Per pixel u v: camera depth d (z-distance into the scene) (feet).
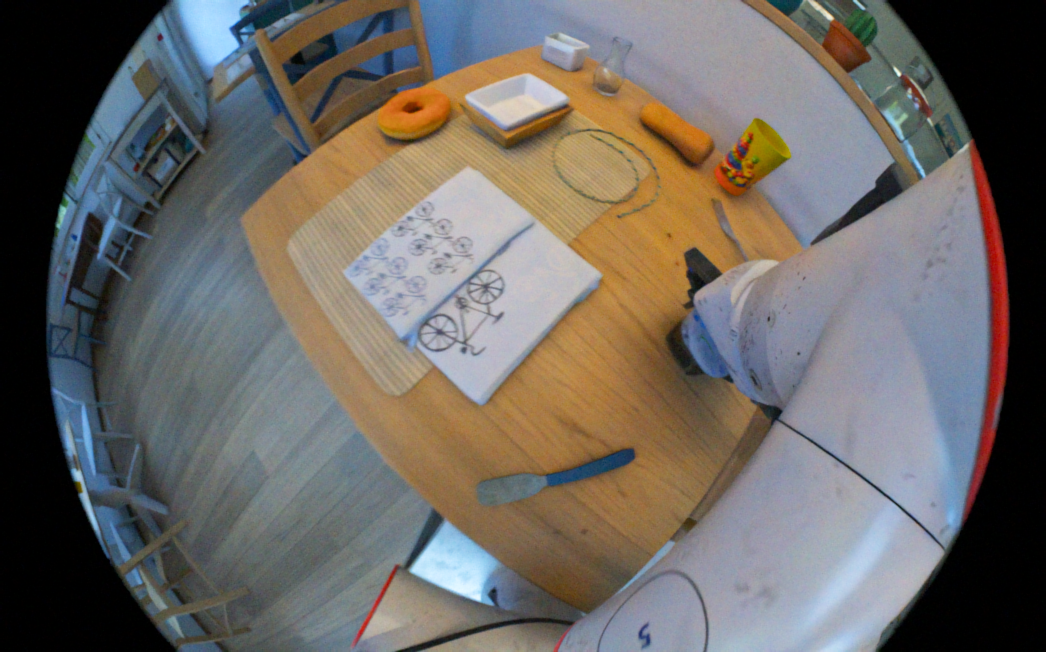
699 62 1.118
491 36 1.920
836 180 0.938
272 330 3.000
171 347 2.524
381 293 0.850
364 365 0.848
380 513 2.704
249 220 0.904
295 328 0.844
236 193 3.348
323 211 0.951
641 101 1.374
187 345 2.630
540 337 0.912
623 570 0.784
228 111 3.831
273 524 2.342
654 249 1.096
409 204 0.999
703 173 1.277
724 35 0.849
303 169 0.995
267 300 3.073
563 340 0.959
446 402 0.866
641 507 0.853
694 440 0.932
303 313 0.861
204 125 3.376
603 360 0.961
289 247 0.898
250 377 2.796
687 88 1.330
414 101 1.038
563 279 0.958
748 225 1.240
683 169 1.255
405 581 0.598
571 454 0.874
